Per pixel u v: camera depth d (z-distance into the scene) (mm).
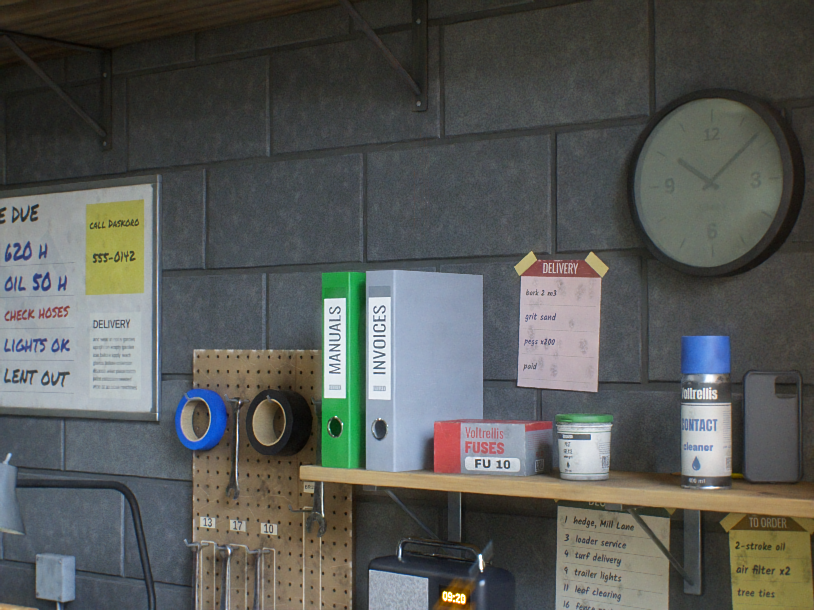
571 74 2469
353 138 2763
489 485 2244
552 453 2374
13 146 3396
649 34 2385
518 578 2519
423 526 2523
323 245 2805
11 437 3385
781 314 2233
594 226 2437
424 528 2526
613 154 2417
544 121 2500
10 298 3380
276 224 2881
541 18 2508
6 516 2517
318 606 2764
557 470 2392
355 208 2757
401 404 2380
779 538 2225
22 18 2889
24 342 3346
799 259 2217
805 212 2211
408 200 2680
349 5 2523
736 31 2285
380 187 2721
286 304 2861
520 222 2528
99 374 3184
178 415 2962
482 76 2582
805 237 2210
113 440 3168
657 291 2363
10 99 3406
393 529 2689
